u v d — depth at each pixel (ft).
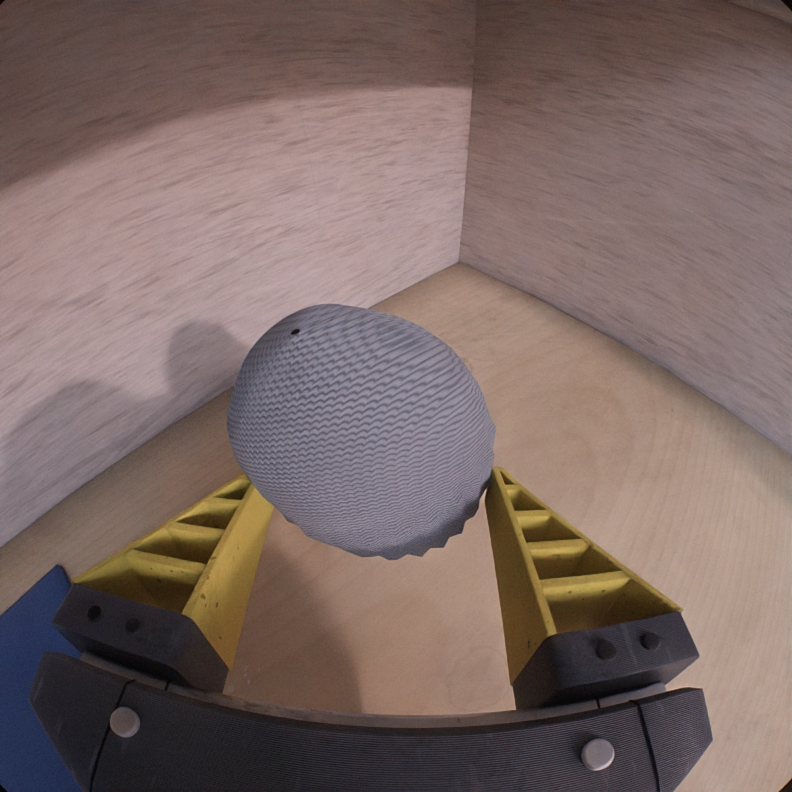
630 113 0.778
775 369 0.810
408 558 0.737
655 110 0.722
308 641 0.619
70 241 0.561
